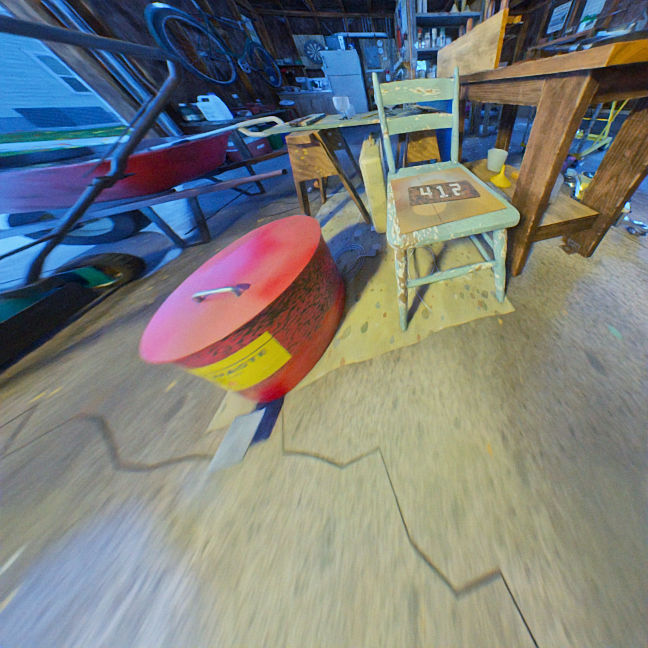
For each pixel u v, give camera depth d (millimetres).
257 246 469
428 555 333
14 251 578
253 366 386
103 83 1383
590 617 309
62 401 543
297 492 380
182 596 342
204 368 346
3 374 620
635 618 311
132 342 625
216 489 397
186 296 385
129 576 361
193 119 1719
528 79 471
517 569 325
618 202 594
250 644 314
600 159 1499
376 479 378
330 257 565
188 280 422
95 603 354
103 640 337
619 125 2327
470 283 655
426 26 2108
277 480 392
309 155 709
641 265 701
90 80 1367
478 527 345
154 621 336
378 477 380
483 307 588
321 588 327
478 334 533
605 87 400
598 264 704
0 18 296
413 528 347
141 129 553
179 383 525
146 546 375
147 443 457
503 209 459
